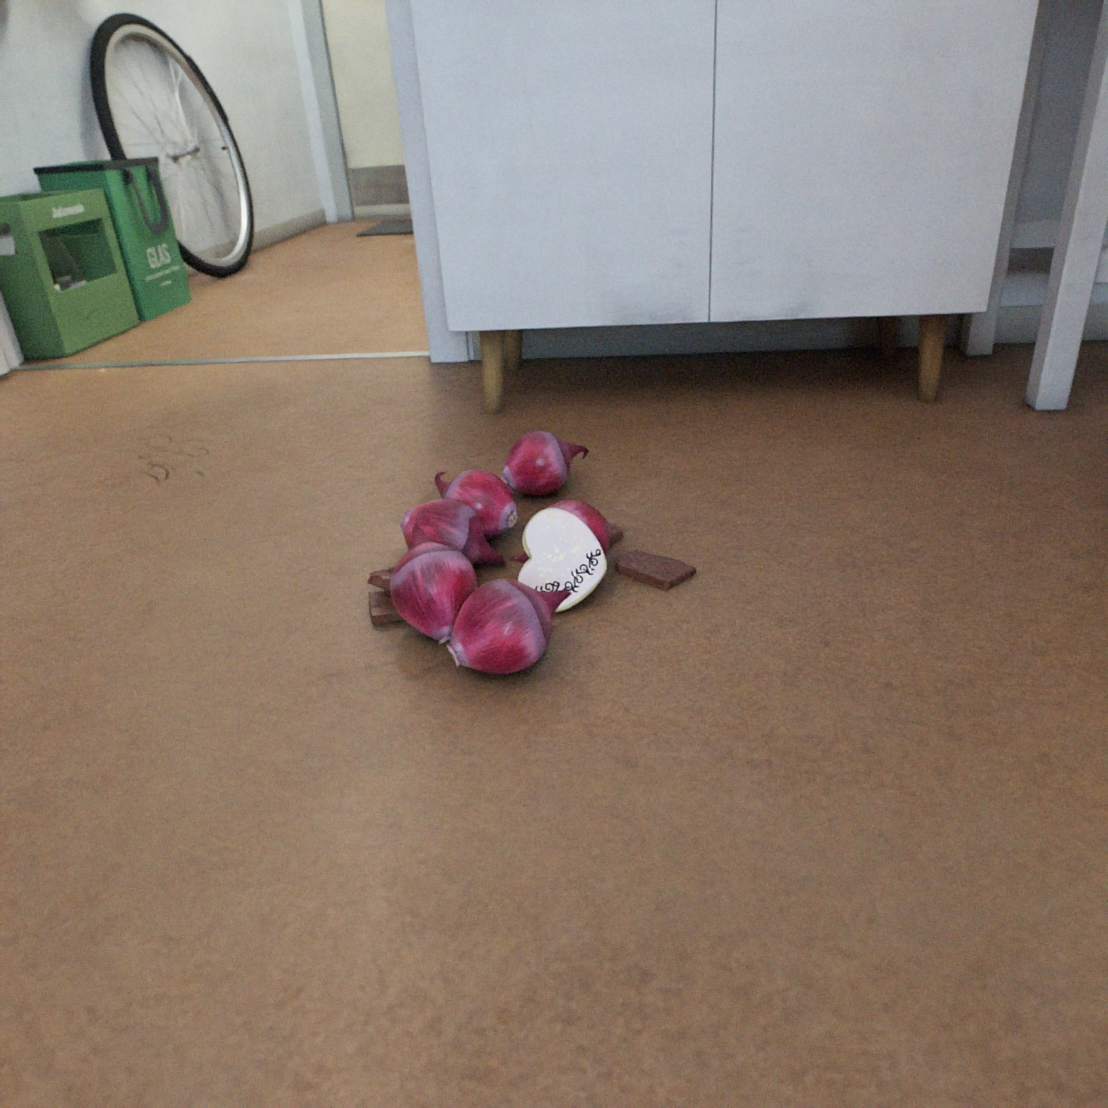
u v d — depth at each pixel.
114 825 0.547
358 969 0.444
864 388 1.246
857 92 0.971
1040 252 1.353
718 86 0.980
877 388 1.242
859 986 0.421
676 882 0.482
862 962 0.432
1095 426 1.063
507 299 1.112
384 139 3.481
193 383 1.477
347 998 0.430
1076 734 0.571
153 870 0.512
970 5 0.925
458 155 1.037
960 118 0.975
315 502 0.988
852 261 1.055
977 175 1.000
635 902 0.472
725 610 0.732
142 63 2.326
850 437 1.075
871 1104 0.372
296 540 0.901
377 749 0.597
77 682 0.691
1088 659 0.643
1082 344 1.385
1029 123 1.203
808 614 0.719
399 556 0.855
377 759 0.588
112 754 0.609
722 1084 0.383
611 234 1.064
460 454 1.099
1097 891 0.461
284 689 0.666
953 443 1.039
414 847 0.516
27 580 0.856
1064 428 1.062
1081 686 0.615
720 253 1.064
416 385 1.389
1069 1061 0.383
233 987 0.439
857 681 0.635
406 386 1.387
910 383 1.254
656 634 0.705
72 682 0.692
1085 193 0.997
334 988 0.436
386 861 0.507
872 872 0.481
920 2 0.927
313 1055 0.405
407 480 1.031
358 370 1.491
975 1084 0.377
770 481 0.968
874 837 0.503
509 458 0.941
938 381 1.166
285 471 1.081
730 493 0.945
